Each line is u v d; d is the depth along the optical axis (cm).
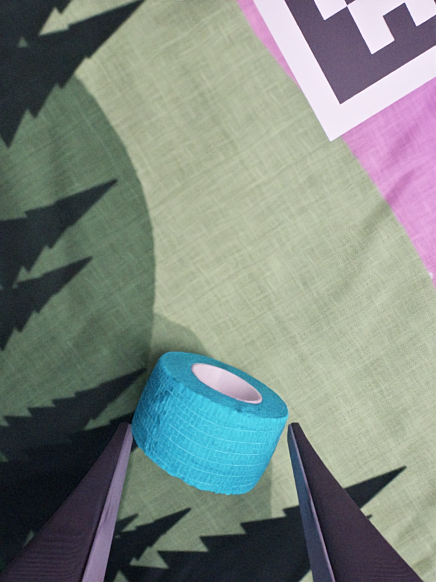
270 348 21.3
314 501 14.6
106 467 15.7
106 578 22.5
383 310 21.3
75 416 21.3
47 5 18.8
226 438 15.5
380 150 20.3
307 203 20.4
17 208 19.8
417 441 22.3
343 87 19.8
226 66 19.5
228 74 19.5
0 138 19.4
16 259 20.1
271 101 19.8
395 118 20.1
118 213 20.1
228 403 15.9
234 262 20.6
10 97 19.2
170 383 16.0
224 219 20.4
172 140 19.8
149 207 20.1
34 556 12.2
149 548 22.4
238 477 16.2
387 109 20.1
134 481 21.9
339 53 19.6
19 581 11.5
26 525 21.9
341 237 20.7
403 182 20.5
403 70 19.8
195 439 15.5
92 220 20.1
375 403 21.9
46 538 12.8
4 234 20.0
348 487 22.5
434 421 22.2
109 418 21.4
